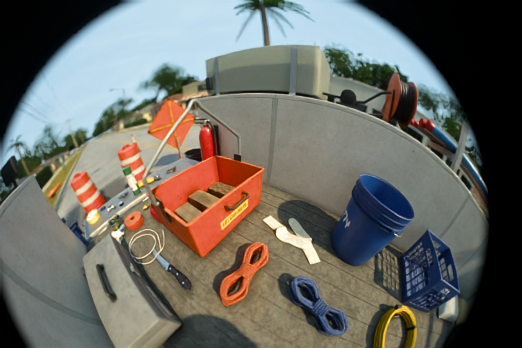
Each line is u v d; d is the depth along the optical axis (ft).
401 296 1.224
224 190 2.656
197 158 4.960
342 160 1.981
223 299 1.541
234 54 1.715
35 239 0.522
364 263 1.789
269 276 1.863
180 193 2.509
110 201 3.027
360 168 1.832
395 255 1.801
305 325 1.346
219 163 2.865
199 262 2.033
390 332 0.892
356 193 1.511
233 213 2.165
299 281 1.574
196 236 1.674
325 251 2.084
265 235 2.366
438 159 0.612
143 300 1.061
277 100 1.982
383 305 1.252
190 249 2.192
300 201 2.980
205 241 1.879
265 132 2.568
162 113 7.243
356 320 1.236
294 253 2.101
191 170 2.474
